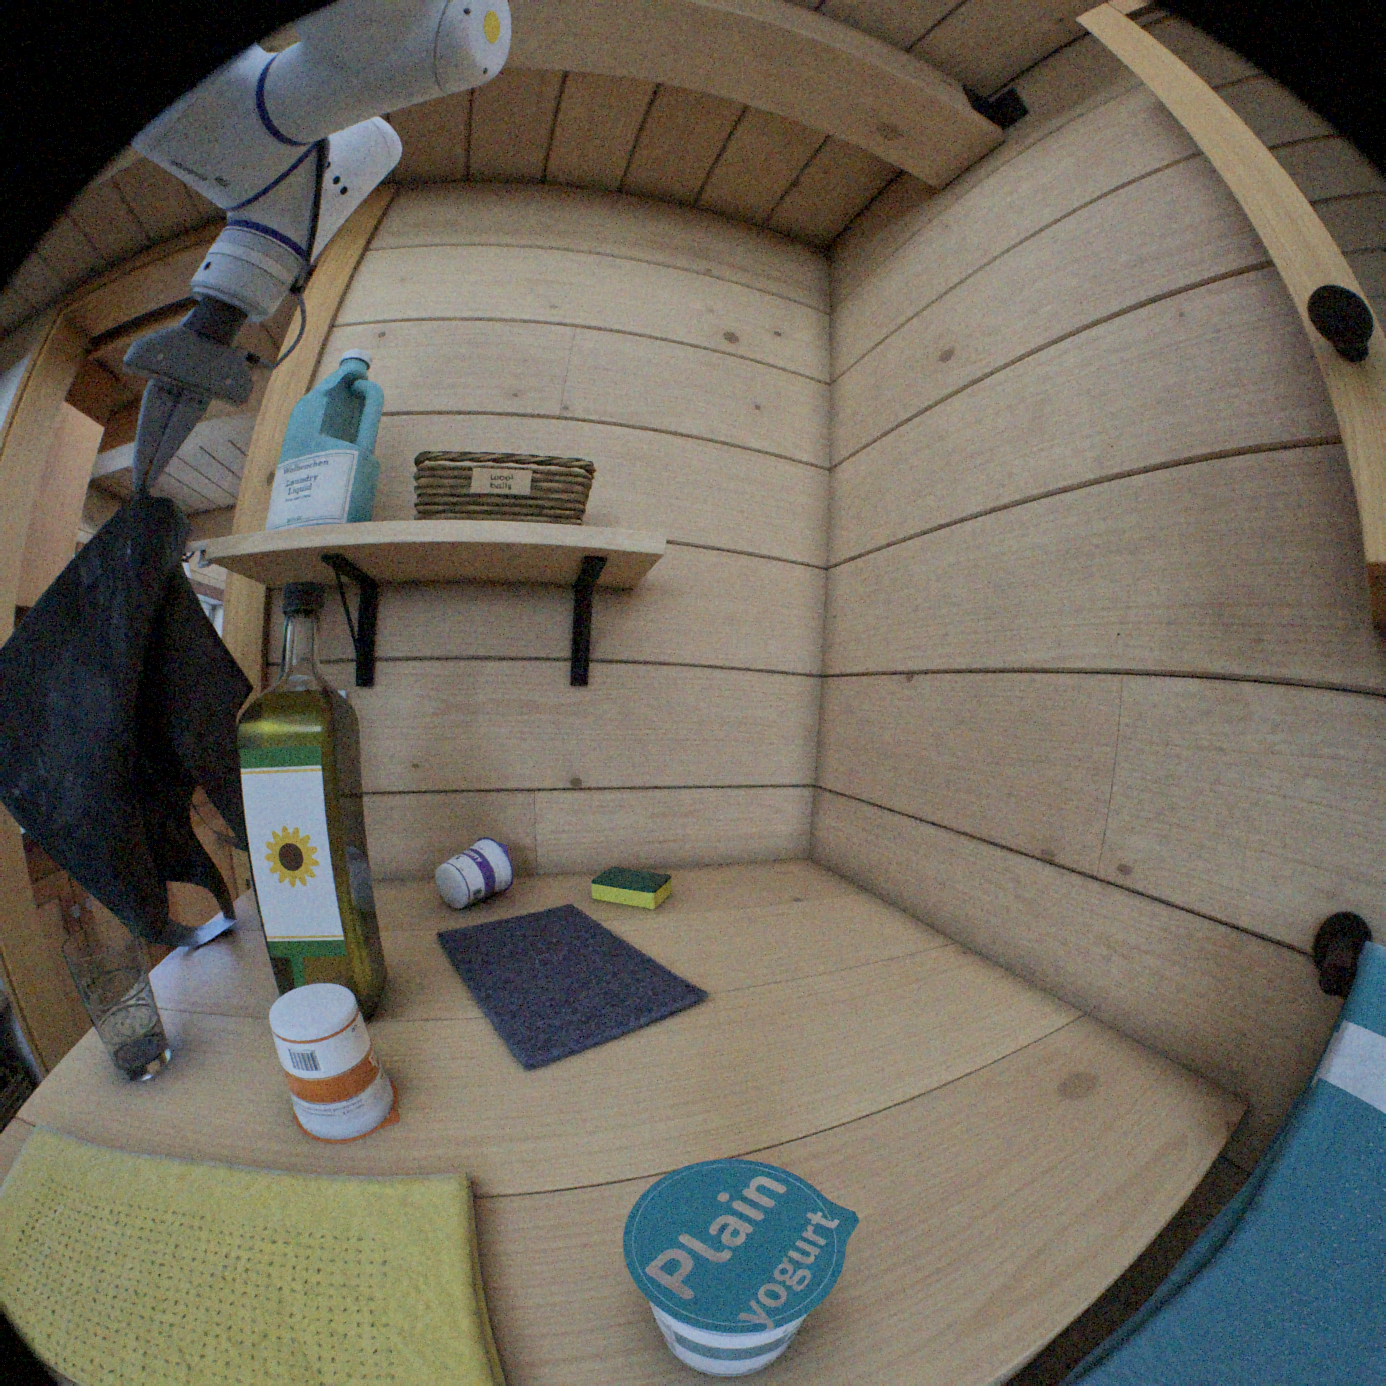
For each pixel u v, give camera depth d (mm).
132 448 512
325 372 392
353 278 354
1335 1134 102
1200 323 177
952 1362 109
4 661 101
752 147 364
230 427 675
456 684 565
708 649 679
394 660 531
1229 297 142
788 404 647
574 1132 236
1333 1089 112
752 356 610
